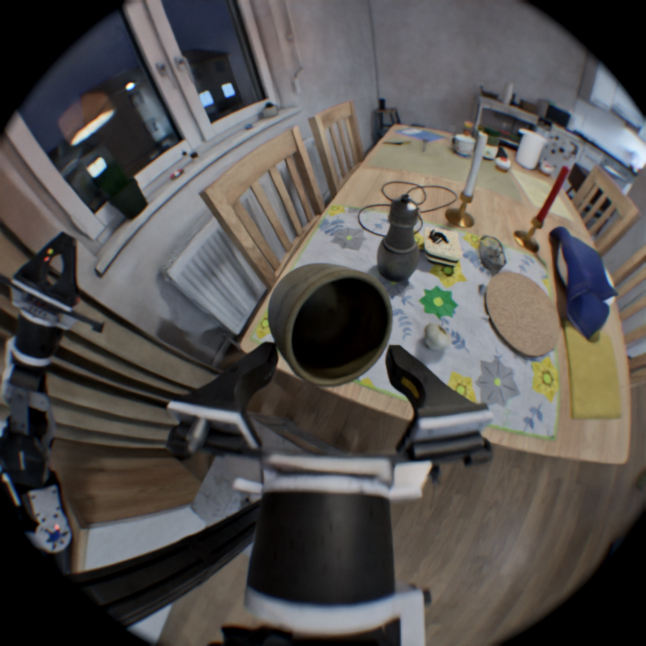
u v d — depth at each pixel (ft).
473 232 1.443
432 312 1.179
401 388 0.452
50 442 0.380
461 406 0.296
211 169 2.468
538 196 1.629
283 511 0.179
